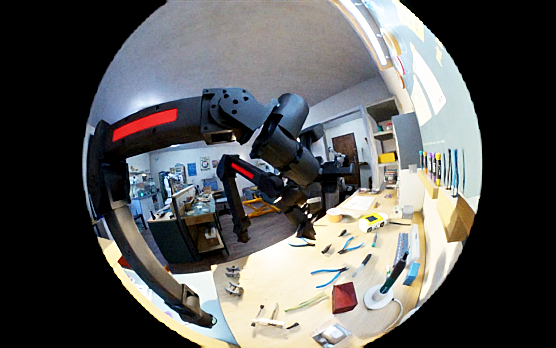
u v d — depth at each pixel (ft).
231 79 4.028
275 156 0.489
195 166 13.746
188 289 0.240
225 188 1.566
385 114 3.273
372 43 0.560
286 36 2.215
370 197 2.352
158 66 1.336
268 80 4.693
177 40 0.937
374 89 4.157
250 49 2.615
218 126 0.356
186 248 3.086
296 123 0.512
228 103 0.345
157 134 0.239
